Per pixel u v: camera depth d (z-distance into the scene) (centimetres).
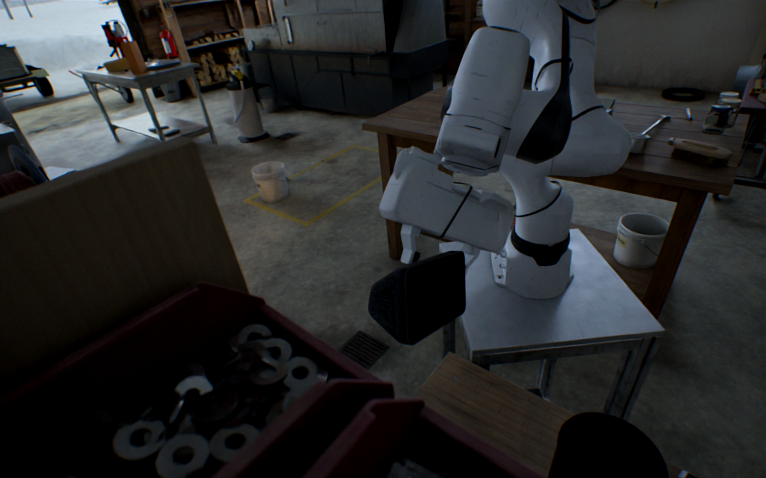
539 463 61.1
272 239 285.7
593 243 211.8
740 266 219.3
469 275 101.2
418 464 20.5
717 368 169.6
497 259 104.0
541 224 83.1
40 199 19.8
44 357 21.9
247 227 302.9
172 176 24.4
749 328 185.0
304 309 222.8
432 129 189.8
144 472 20.0
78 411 22.1
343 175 364.2
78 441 21.3
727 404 156.4
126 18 620.4
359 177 357.6
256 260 266.1
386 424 18.7
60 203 20.5
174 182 24.6
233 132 498.9
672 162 140.1
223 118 555.1
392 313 44.3
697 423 151.4
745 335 182.0
